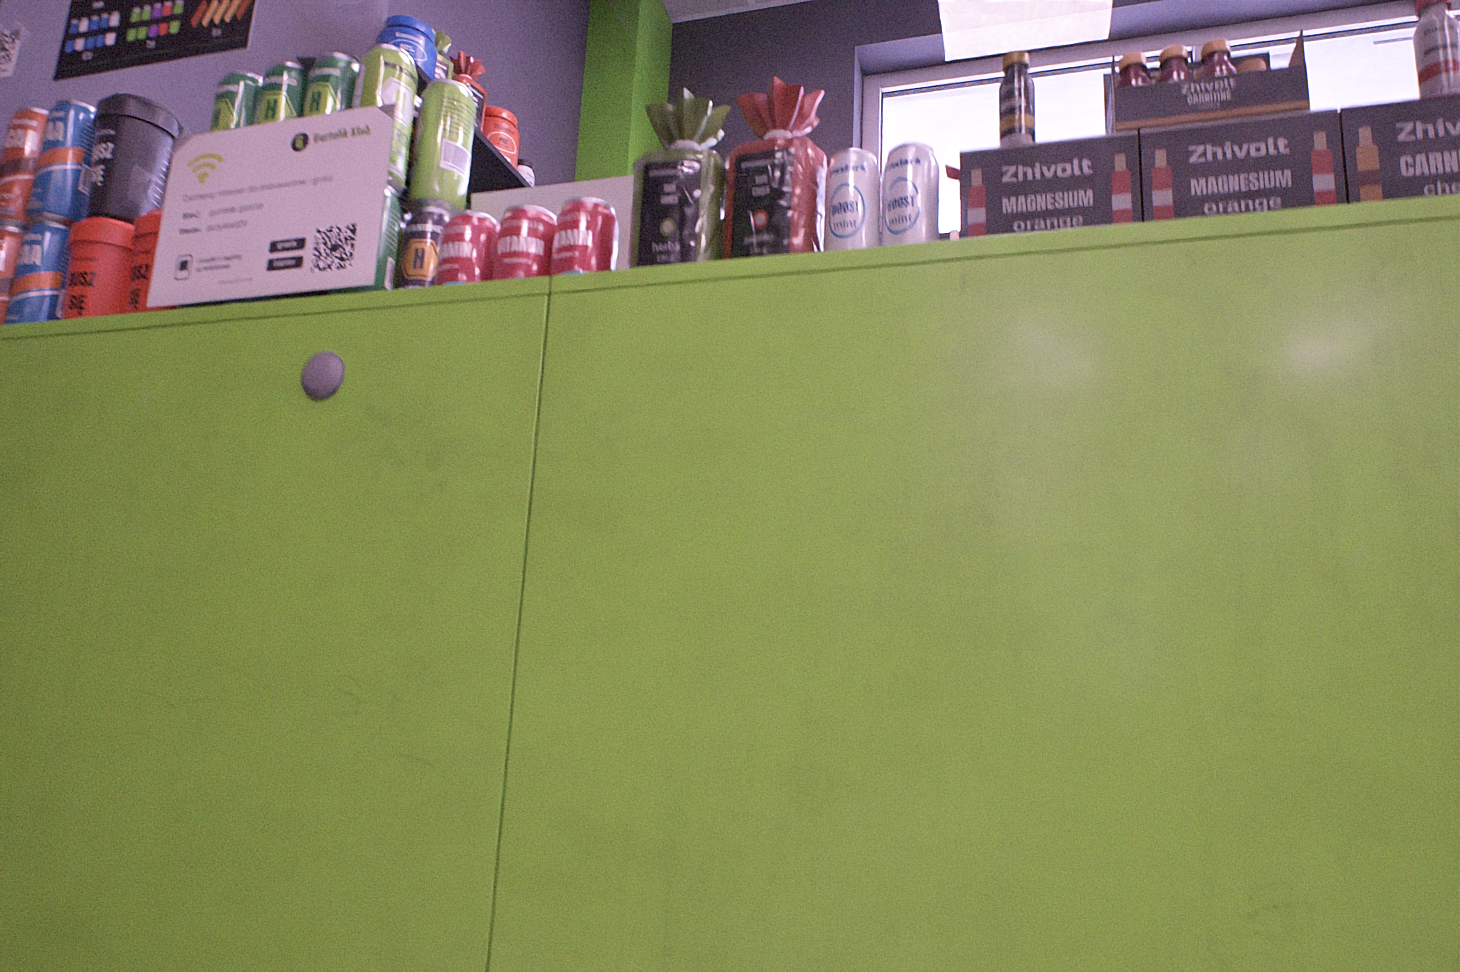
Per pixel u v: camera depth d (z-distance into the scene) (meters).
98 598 0.995
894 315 0.818
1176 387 0.741
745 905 0.749
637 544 0.839
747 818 0.763
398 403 0.942
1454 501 0.673
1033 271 0.792
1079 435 0.754
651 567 0.831
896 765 0.740
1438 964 0.620
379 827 0.851
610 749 0.807
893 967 0.710
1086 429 0.754
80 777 0.953
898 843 0.727
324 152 1.095
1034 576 0.741
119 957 0.897
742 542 0.813
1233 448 0.721
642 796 0.790
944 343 0.800
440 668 0.867
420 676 0.871
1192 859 0.671
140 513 1.004
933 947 0.706
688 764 0.785
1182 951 0.661
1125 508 0.733
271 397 0.988
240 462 0.981
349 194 1.071
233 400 1.001
